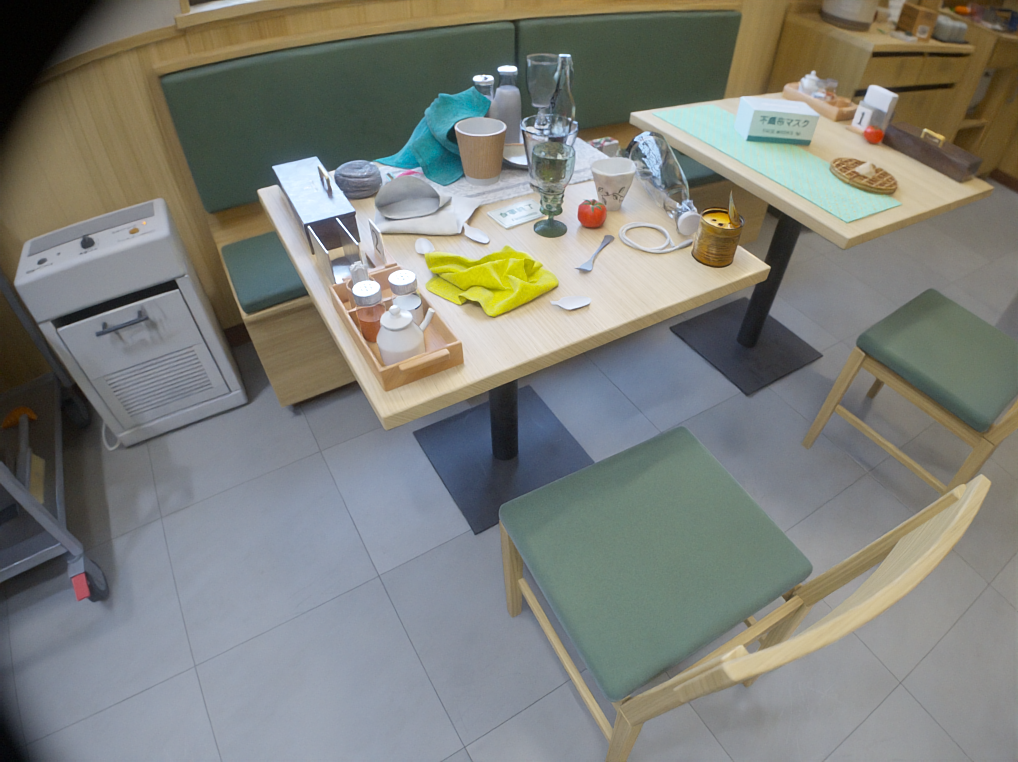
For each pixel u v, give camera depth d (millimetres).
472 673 1196
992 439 1214
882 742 1140
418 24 1432
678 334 1997
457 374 776
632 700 742
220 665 1155
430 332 822
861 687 1220
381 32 1395
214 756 1033
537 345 828
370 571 1336
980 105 2856
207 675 1137
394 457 1566
